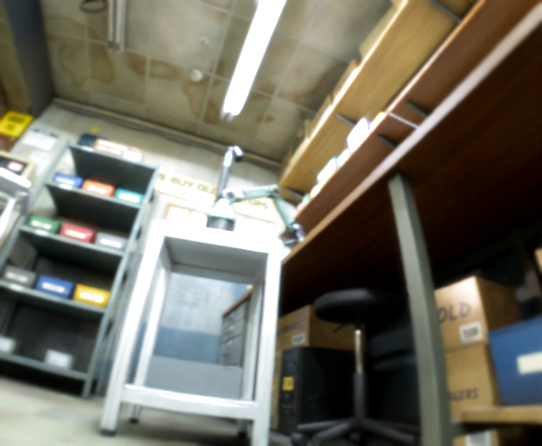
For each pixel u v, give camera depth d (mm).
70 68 2417
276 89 2566
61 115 2618
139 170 2211
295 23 2041
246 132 3038
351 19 1966
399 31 1551
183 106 2795
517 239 888
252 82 2524
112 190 2028
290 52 2253
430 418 441
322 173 2277
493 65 457
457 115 568
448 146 645
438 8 1388
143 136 2861
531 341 396
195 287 2314
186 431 984
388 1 1808
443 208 852
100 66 2413
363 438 955
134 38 2188
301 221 2564
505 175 698
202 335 2147
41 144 2389
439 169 714
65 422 692
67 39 2159
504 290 797
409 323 1355
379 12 1889
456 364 702
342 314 1025
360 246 1100
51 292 1541
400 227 674
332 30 2059
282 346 1515
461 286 785
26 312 1745
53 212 2157
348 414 1193
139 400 725
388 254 1140
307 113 2768
